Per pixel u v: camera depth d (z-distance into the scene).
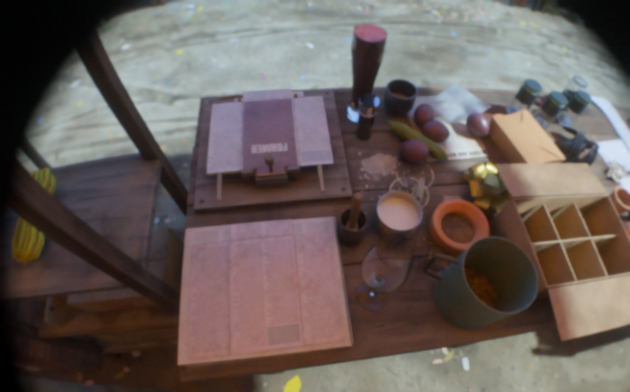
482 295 0.657
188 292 0.591
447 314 0.618
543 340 1.434
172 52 2.109
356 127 0.834
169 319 0.874
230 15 2.343
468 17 2.585
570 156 0.822
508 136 0.782
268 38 2.221
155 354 1.295
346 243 0.679
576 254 0.689
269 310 0.587
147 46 2.140
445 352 1.383
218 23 2.286
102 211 0.598
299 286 0.609
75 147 1.713
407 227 0.676
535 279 0.528
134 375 1.252
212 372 0.570
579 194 0.665
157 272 0.808
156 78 1.982
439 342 0.621
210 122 0.791
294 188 0.723
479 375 1.353
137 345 1.172
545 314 0.659
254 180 0.706
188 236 0.637
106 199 0.609
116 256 0.468
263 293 0.599
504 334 0.635
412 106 0.830
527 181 0.668
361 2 2.533
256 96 0.786
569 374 1.374
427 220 0.732
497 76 2.228
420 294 0.658
